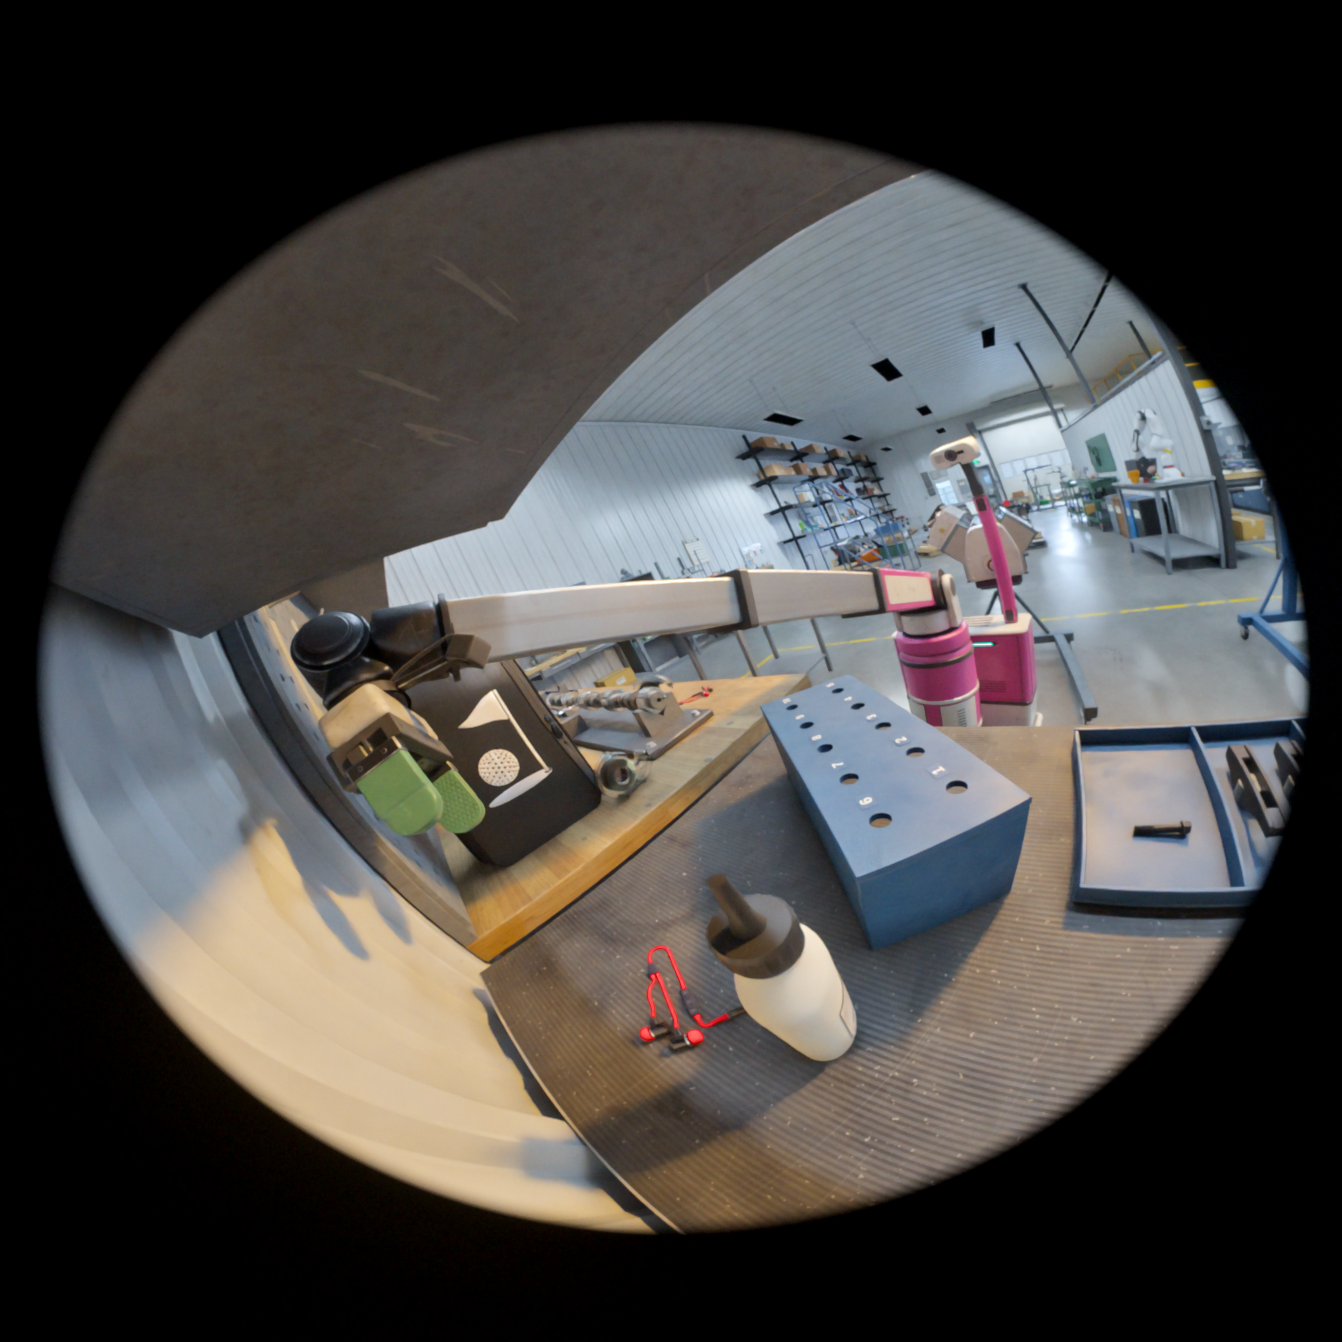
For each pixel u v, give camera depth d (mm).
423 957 236
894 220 1095
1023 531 1043
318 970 102
